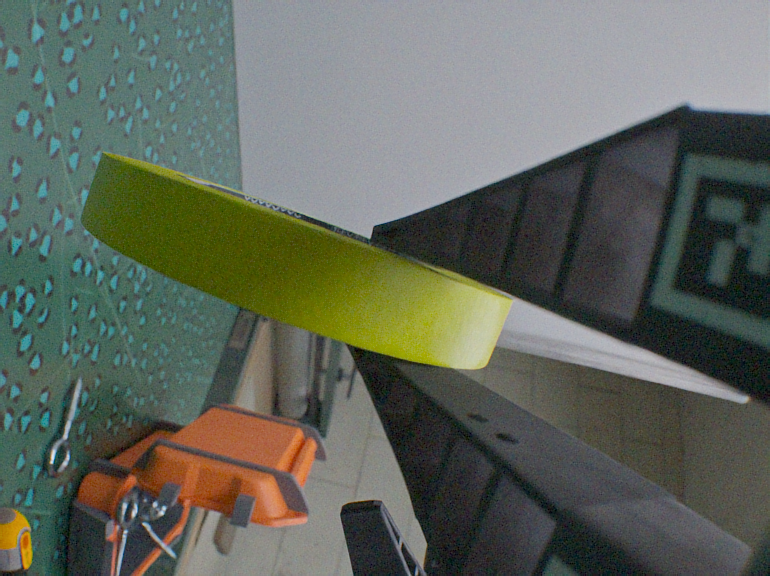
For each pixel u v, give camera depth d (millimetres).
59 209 364
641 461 1977
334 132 695
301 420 2031
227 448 516
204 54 542
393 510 1892
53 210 357
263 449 536
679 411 2096
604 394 2138
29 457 387
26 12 268
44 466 411
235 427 590
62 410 427
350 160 725
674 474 1942
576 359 909
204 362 819
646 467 1963
